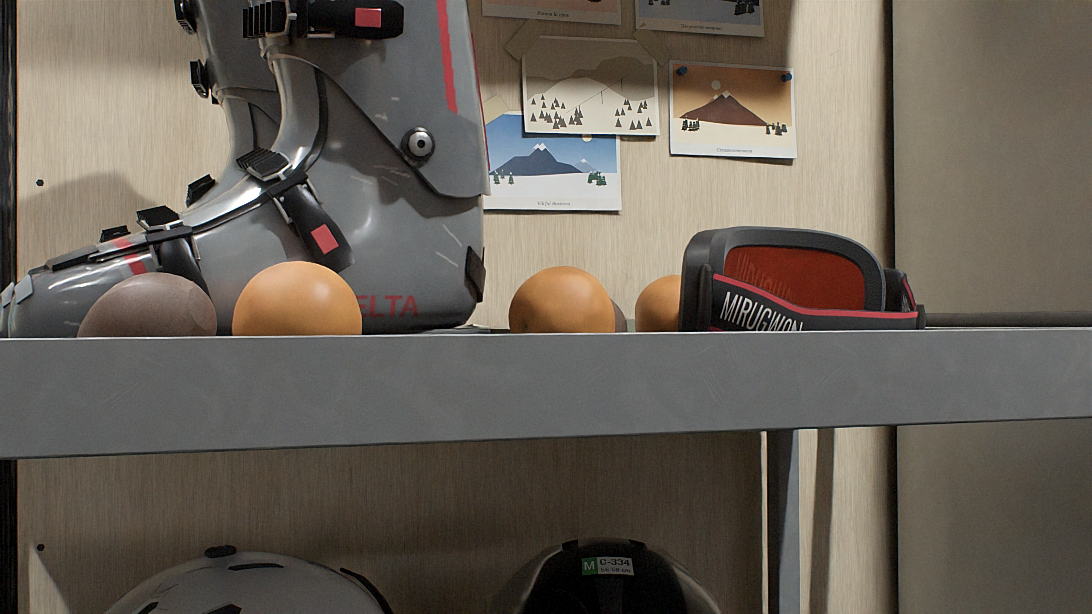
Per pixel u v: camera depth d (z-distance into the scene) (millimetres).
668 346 771
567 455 1369
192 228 821
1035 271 1280
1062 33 1246
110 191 1219
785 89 1462
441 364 724
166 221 810
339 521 1287
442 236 880
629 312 1396
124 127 1224
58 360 657
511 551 1347
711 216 1430
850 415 812
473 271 895
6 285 1188
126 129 1225
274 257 829
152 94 1233
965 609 1378
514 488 1349
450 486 1326
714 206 1432
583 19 1379
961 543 1384
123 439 667
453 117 876
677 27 1415
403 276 868
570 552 1068
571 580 1028
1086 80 1218
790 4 1467
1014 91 1308
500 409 735
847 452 1484
